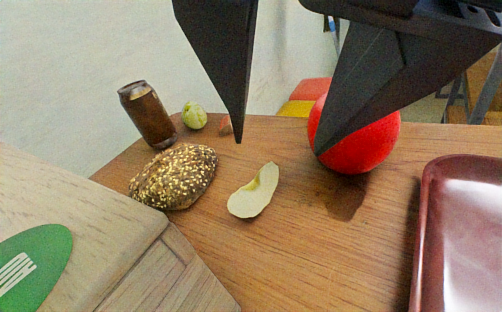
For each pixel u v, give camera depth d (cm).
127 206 9.8
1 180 14.8
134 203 9.9
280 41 95.2
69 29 34.1
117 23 39.7
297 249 19.0
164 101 50.2
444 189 19.2
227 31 6.6
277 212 22.4
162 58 48.3
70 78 35.0
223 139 35.3
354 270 16.7
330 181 23.9
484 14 6.3
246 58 7.5
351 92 10.1
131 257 8.1
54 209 10.9
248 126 36.6
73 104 35.7
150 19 44.8
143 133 34.8
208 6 6.0
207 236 22.1
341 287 16.1
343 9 5.8
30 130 31.8
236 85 8.6
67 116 35.3
